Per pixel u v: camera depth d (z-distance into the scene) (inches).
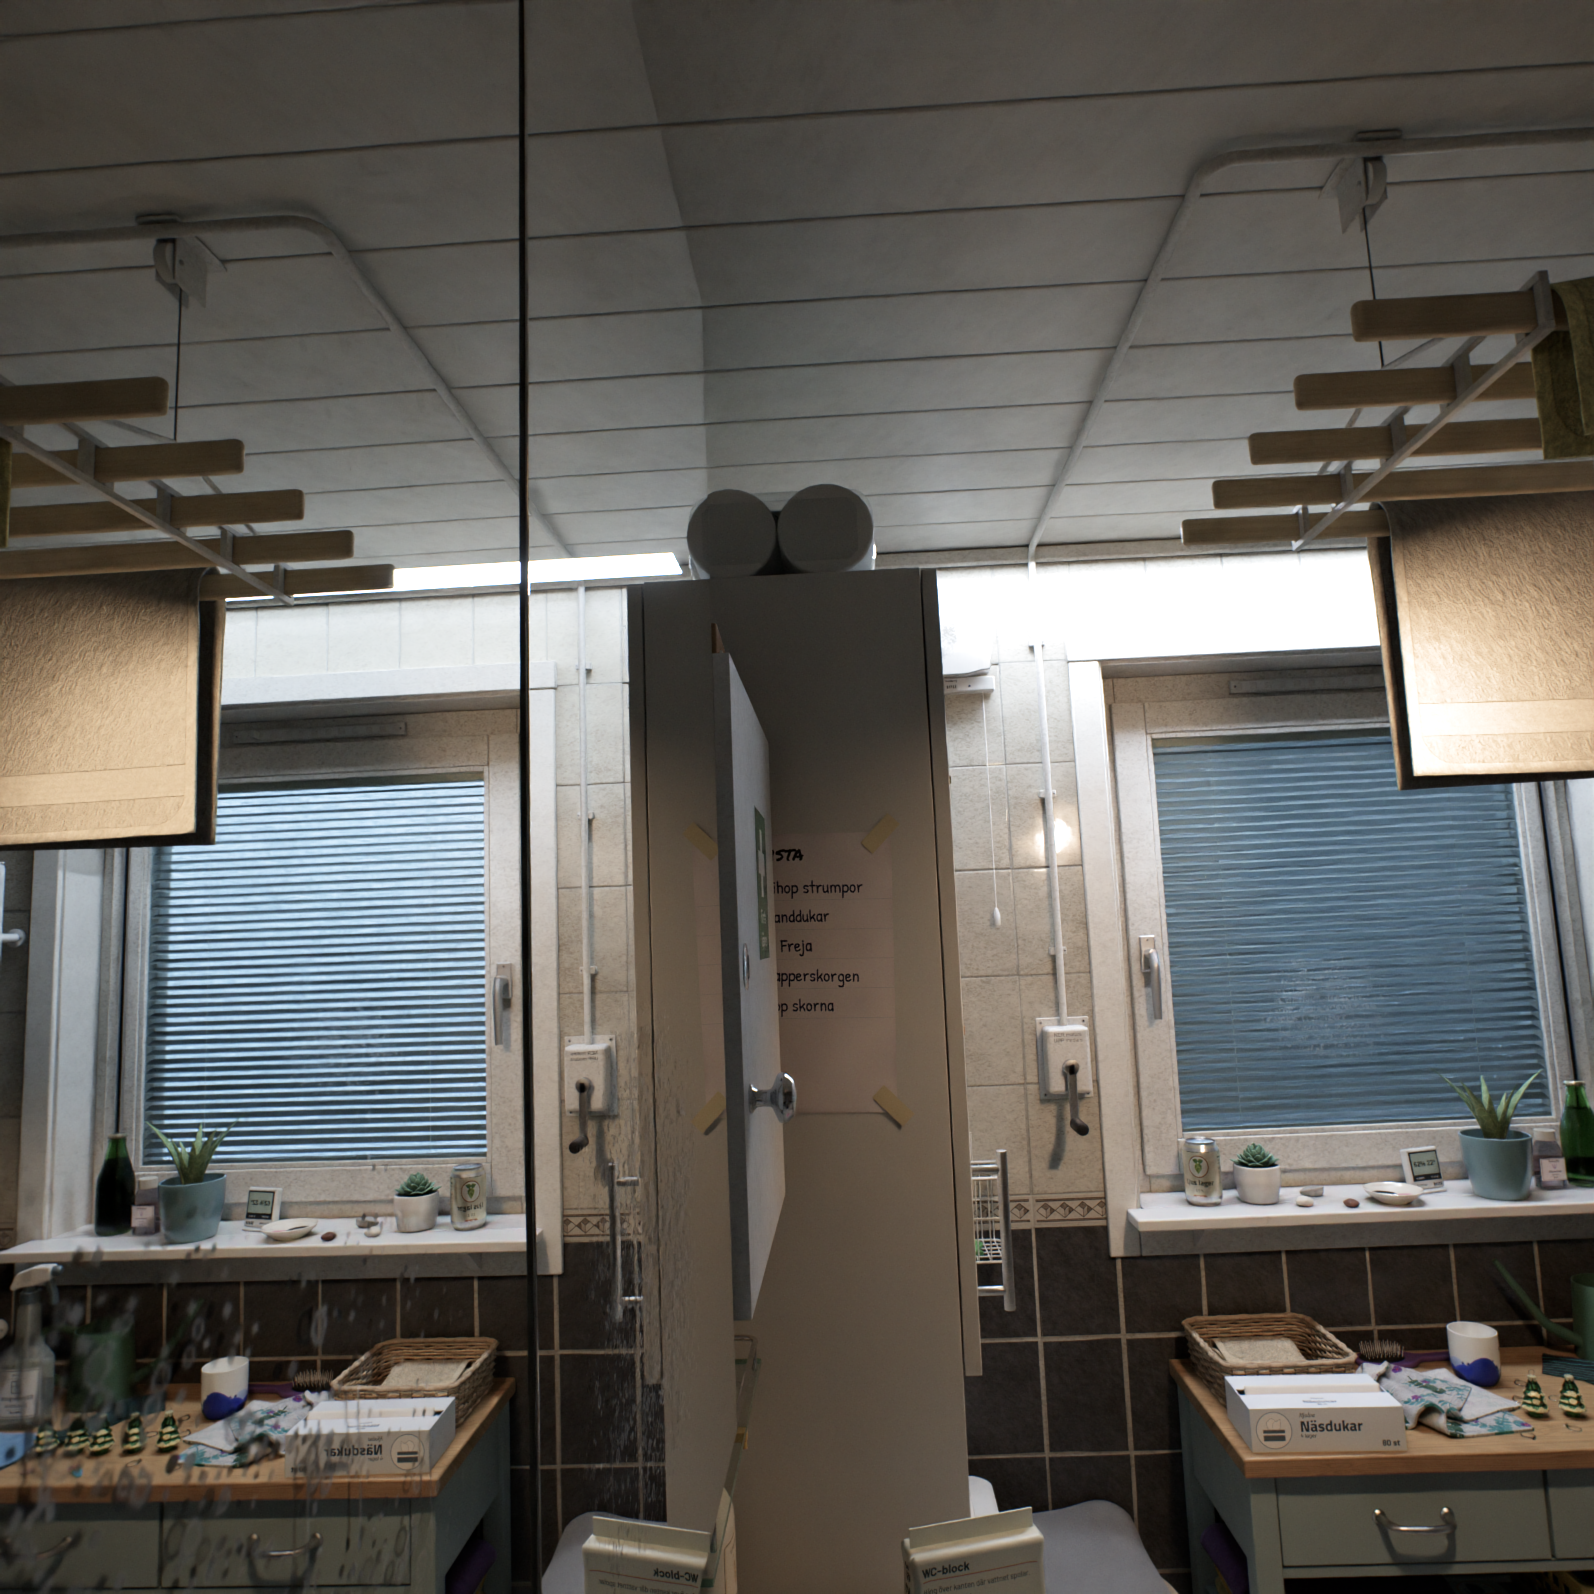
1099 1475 74.46
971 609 80.70
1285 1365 66.12
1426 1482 60.79
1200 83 37.55
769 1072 35.28
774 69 36.22
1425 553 47.20
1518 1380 68.60
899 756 45.63
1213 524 48.79
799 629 46.51
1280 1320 74.45
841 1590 41.58
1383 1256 75.49
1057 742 81.09
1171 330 53.33
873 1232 43.24
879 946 44.64
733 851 27.99
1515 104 39.10
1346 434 40.21
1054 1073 76.07
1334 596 81.59
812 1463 42.22
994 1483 74.69
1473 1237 74.98
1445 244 47.20
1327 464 45.71
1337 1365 66.25
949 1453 42.06
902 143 39.88
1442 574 47.08
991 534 80.18
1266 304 51.35
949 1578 35.70
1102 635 81.42
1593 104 39.24
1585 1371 69.23
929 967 44.48
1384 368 40.40
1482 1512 60.47
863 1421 42.34
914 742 45.68
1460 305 31.70
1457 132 40.40
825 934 44.79
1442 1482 60.76
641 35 34.62
